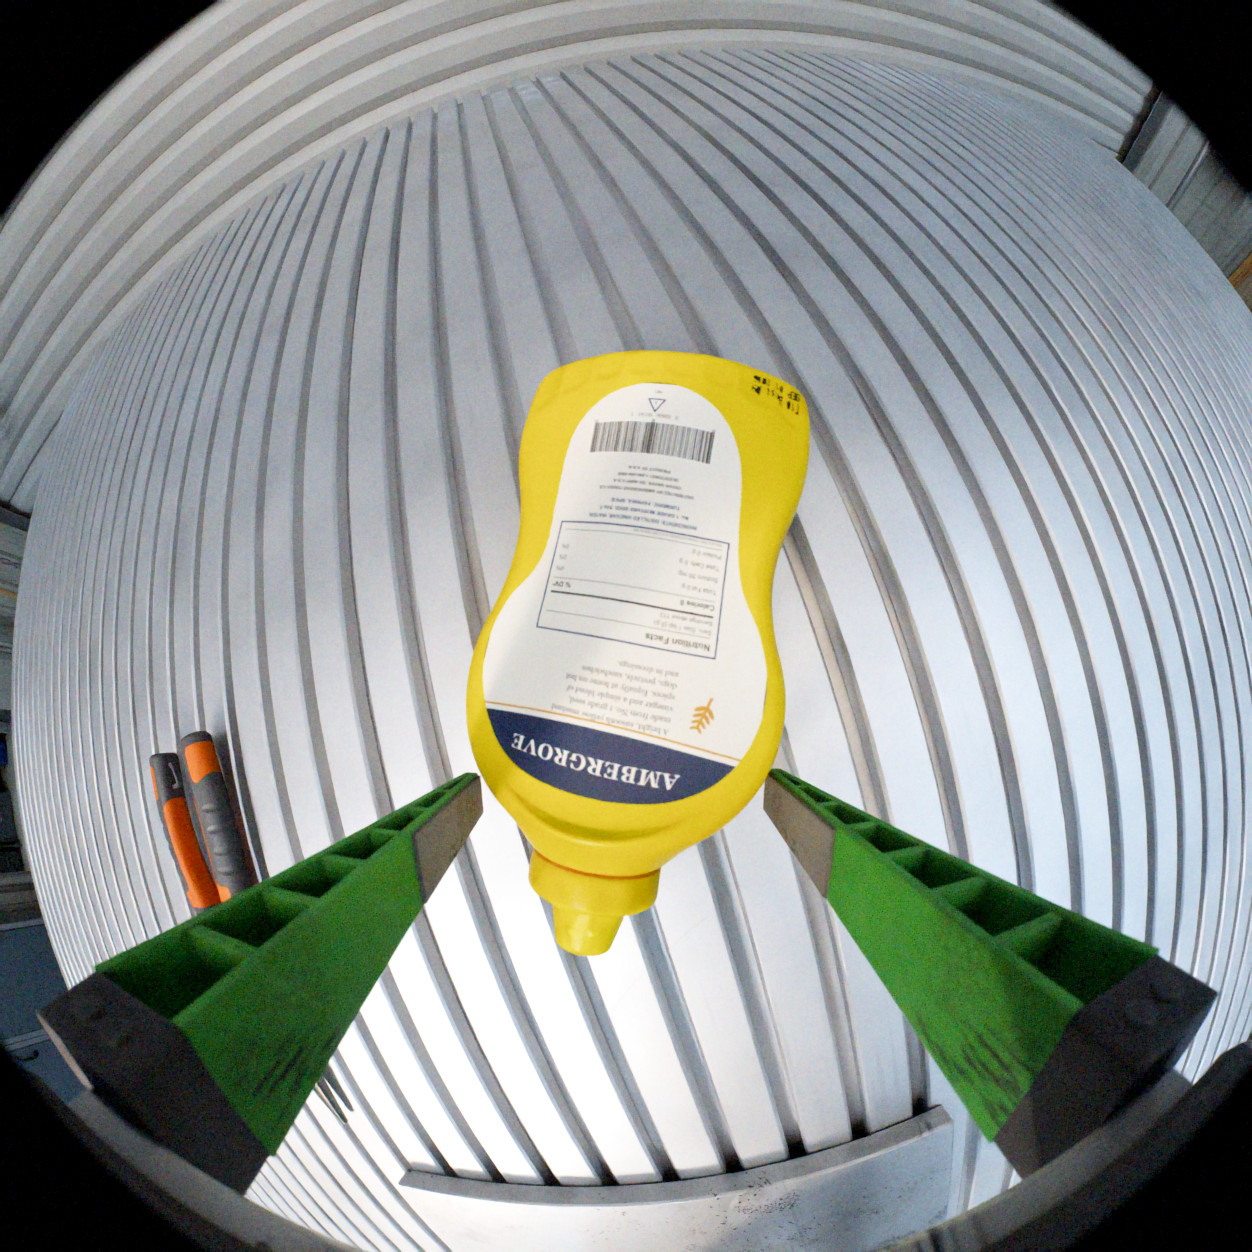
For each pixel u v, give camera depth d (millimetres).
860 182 219
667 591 126
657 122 253
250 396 234
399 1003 167
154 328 304
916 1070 141
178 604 212
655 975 161
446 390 224
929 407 192
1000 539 174
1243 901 102
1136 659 152
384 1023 159
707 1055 146
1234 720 132
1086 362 184
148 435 253
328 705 188
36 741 225
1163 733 143
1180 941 113
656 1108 142
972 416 181
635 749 120
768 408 133
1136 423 170
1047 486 171
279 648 196
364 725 189
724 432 131
